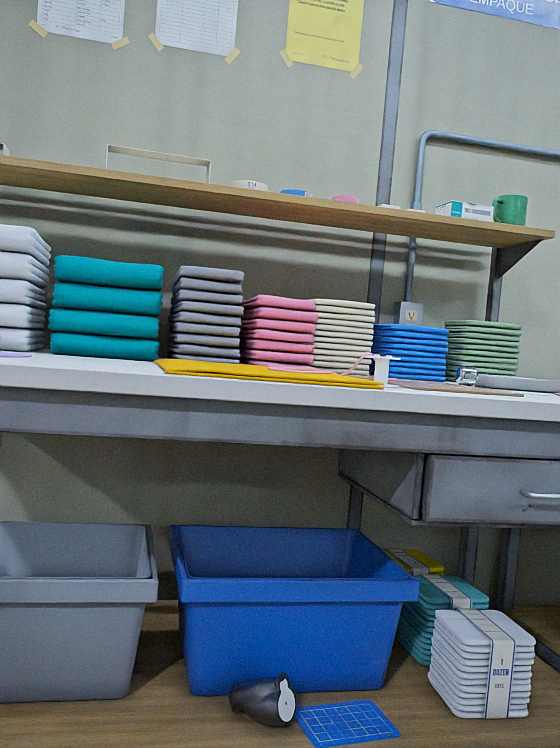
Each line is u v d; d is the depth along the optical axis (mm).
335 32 1913
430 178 2005
